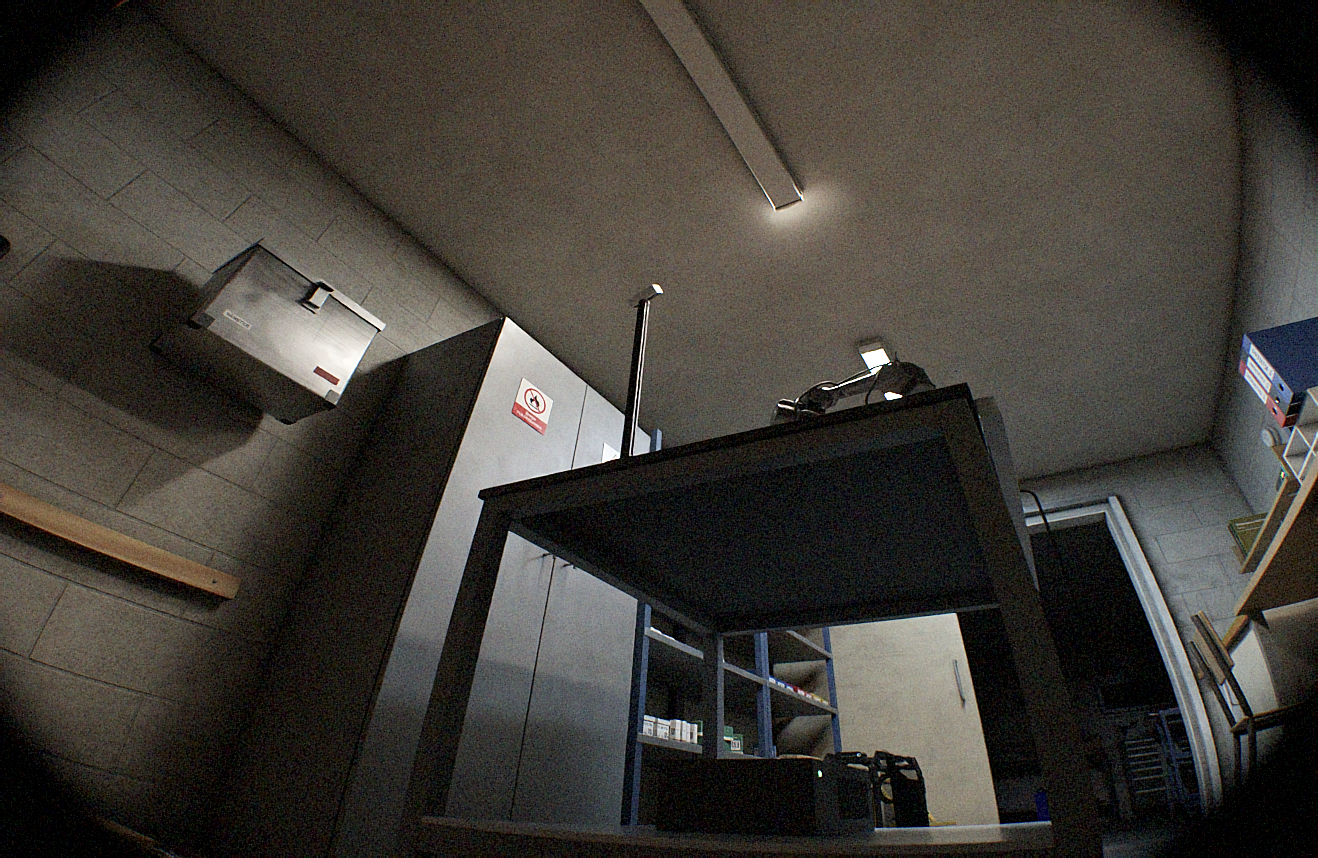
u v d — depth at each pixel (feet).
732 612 6.090
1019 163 6.641
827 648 11.712
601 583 6.342
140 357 4.630
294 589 5.089
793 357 9.667
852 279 8.274
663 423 11.380
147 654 3.947
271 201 6.225
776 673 12.245
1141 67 5.519
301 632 4.673
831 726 11.050
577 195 7.371
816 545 4.621
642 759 7.776
